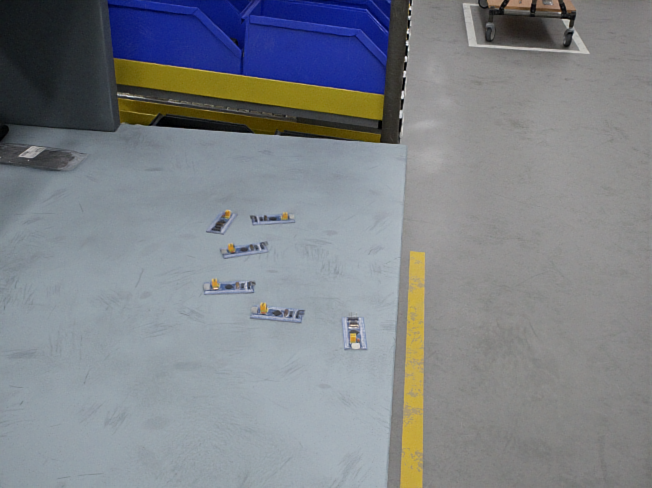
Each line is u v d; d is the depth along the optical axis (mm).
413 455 1884
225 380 723
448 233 2828
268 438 661
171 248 922
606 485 1823
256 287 857
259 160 1144
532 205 3041
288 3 1396
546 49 4883
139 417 677
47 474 619
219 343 770
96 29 1136
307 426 675
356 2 1469
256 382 722
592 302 2476
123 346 761
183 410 687
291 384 721
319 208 1021
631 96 4177
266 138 1215
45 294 832
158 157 1141
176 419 677
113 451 642
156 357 748
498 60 4654
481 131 3681
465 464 1865
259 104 1360
